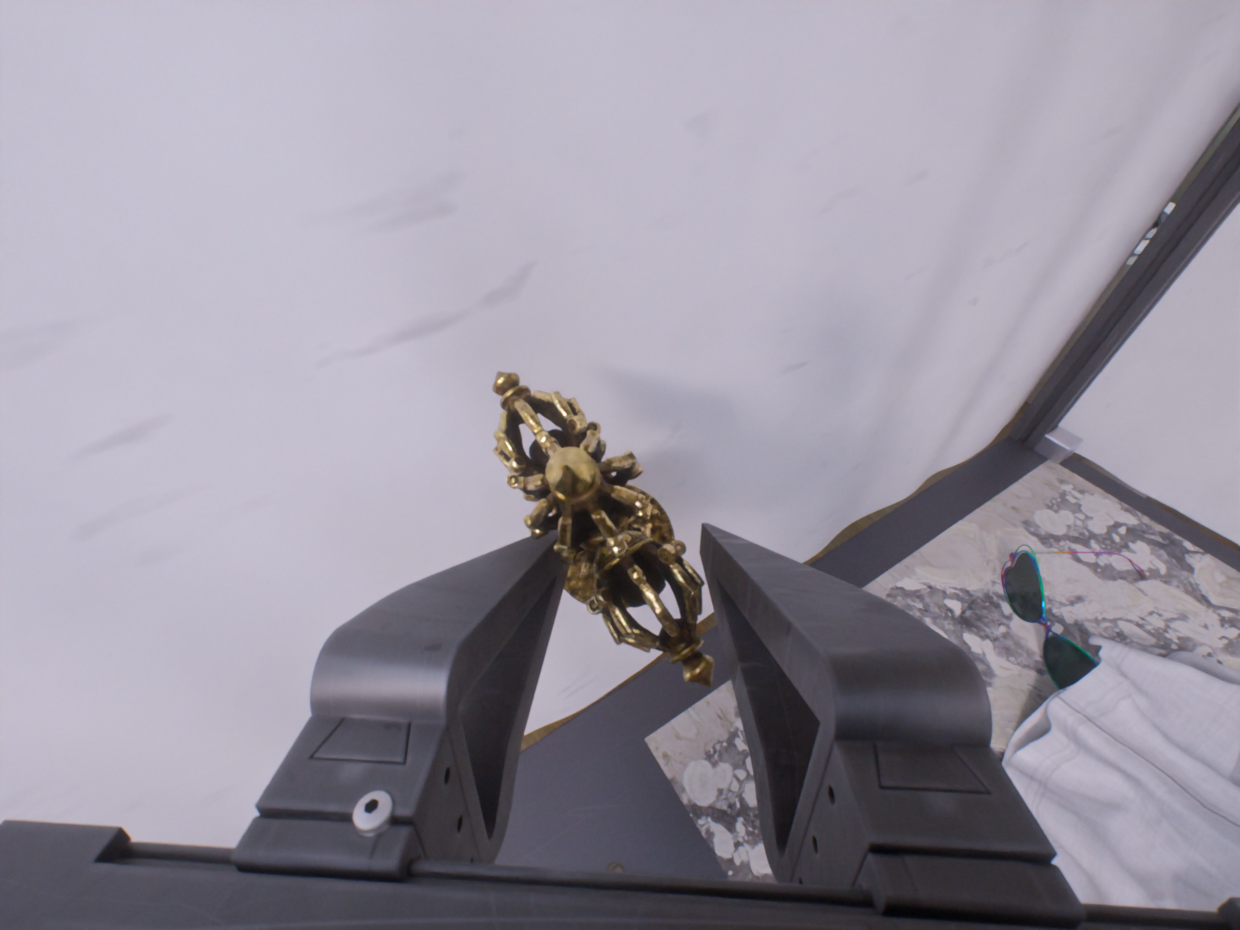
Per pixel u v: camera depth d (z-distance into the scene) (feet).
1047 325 1.558
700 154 0.610
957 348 1.356
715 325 0.822
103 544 0.536
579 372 0.715
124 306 0.420
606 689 1.579
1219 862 1.219
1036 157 0.984
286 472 0.588
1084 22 0.813
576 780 1.453
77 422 0.459
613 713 1.559
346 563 0.727
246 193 0.407
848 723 0.216
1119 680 1.306
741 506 1.315
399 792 0.204
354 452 0.611
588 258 0.611
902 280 0.989
